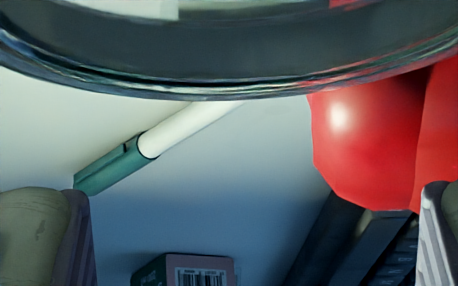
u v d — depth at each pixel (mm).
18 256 136
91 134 474
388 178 327
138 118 462
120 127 469
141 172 518
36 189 146
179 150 496
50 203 143
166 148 463
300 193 557
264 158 511
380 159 318
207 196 553
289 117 470
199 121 442
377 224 536
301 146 500
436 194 146
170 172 520
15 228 140
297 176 535
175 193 547
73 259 139
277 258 659
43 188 147
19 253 137
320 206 577
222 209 573
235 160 511
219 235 612
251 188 547
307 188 551
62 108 448
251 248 638
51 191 146
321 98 316
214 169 520
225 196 555
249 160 512
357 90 308
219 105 431
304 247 626
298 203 571
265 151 503
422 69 304
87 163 504
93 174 497
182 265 636
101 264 650
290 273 674
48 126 464
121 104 448
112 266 655
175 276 632
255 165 518
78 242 142
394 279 624
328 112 316
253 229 606
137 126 469
